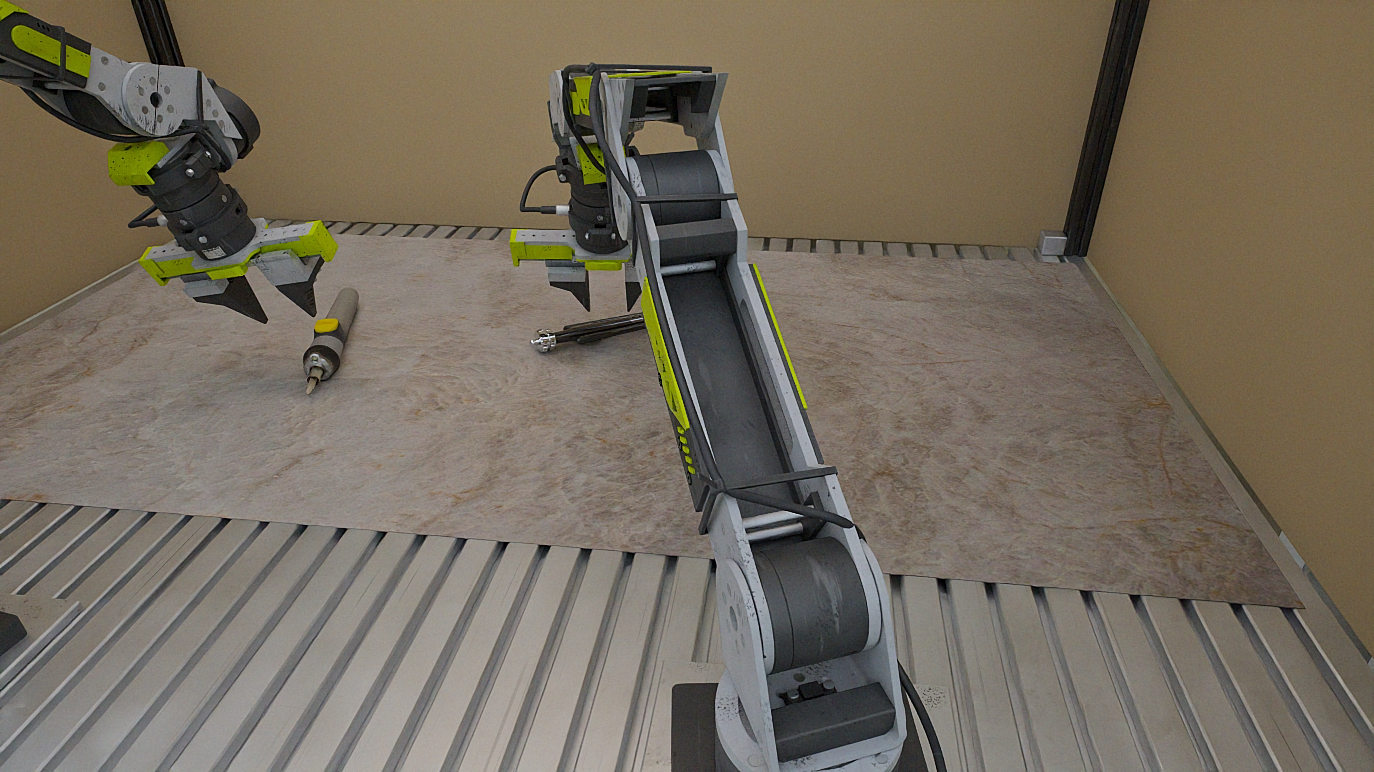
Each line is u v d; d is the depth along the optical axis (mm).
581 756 495
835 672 426
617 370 890
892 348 925
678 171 498
